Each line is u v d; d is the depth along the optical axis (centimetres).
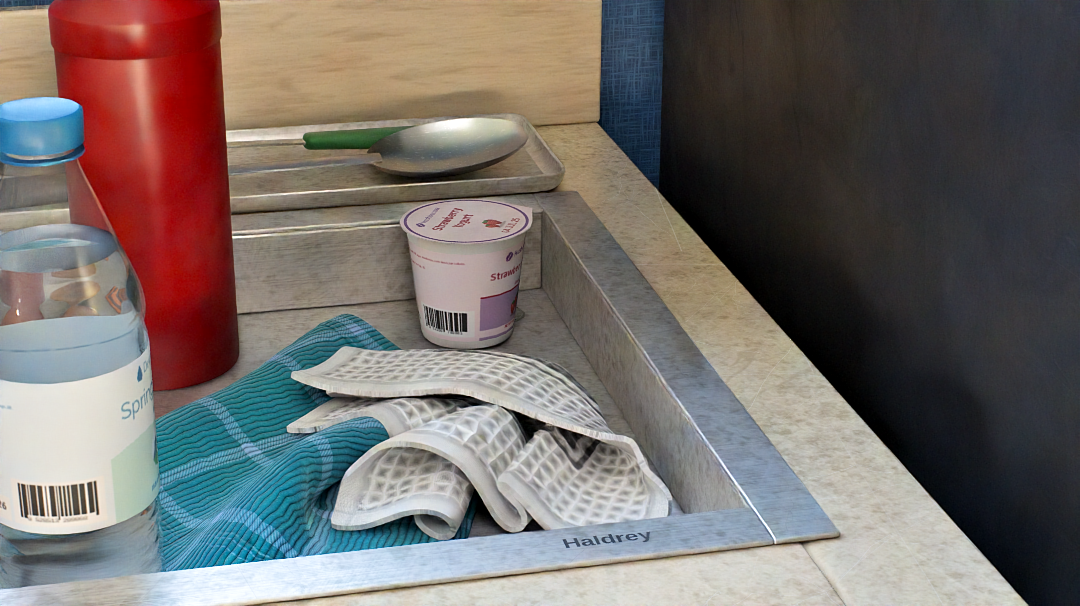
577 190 105.5
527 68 115.1
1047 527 70.3
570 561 66.9
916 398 81.3
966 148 74.4
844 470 74.1
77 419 65.6
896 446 83.9
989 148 72.5
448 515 76.2
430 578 65.8
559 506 79.2
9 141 63.3
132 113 85.7
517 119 115.2
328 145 108.9
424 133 108.9
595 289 91.9
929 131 77.7
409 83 113.8
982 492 75.6
